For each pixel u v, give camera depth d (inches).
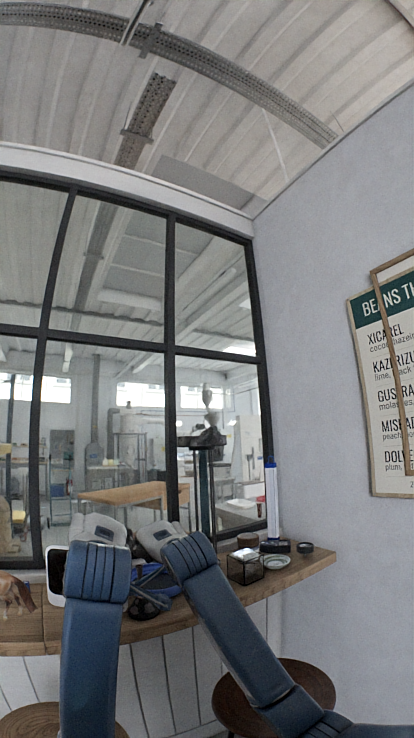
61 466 262.77
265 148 79.41
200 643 30.83
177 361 332.73
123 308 193.38
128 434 278.38
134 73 52.00
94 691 7.50
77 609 9.50
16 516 125.11
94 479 262.54
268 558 31.75
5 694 15.75
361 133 32.84
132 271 169.86
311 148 77.95
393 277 29.85
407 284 28.22
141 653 26.74
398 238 29.56
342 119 65.14
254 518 72.07
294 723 8.50
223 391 382.99
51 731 9.80
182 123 70.86
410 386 27.49
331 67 49.28
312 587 35.00
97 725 6.35
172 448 37.86
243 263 147.95
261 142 78.11
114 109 63.29
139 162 83.25
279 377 47.45
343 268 37.22
